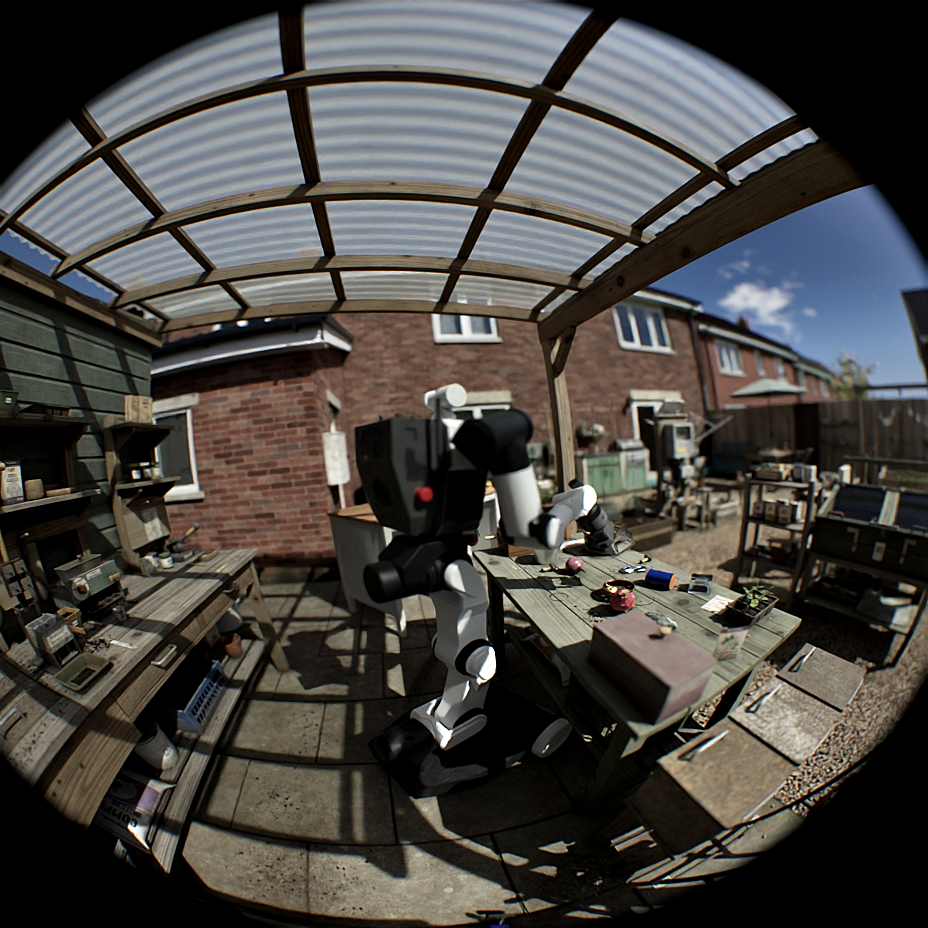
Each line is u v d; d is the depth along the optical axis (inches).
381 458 27.99
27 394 20.69
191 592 36.53
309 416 111.59
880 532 21.13
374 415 216.58
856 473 106.14
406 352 216.40
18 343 16.48
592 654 24.04
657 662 16.97
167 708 26.51
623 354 242.94
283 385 109.14
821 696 7.85
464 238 40.36
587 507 33.15
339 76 7.59
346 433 203.11
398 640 74.57
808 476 44.18
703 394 261.59
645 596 34.40
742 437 225.47
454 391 32.20
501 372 227.57
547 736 32.29
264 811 19.60
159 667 23.12
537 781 27.84
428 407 34.99
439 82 9.46
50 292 18.93
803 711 8.00
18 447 19.70
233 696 39.11
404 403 219.02
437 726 32.47
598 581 41.51
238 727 38.41
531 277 47.56
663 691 14.59
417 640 74.18
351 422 214.66
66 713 7.11
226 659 50.47
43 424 22.27
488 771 28.27
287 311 58.81
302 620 85.40
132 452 49.19
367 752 36.70
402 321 214.11
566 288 49.71
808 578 39.49
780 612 20.67
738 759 8.01
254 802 20.98
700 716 30.36
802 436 158.36
